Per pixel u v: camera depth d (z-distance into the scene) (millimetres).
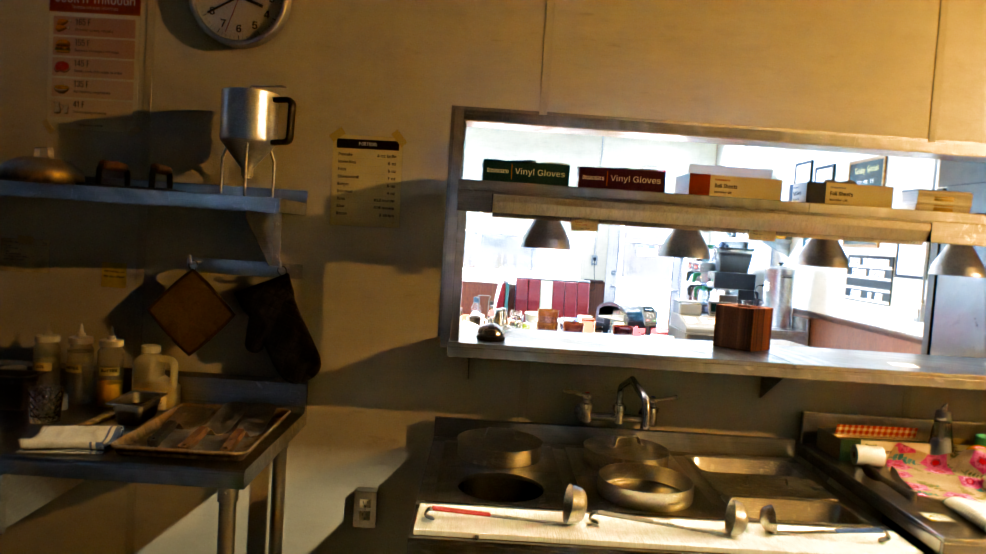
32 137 2287
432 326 2330
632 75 2293
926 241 2073
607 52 2288
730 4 2284
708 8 2284
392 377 2337
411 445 2350
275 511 2251
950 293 3010
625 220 2064
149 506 2353
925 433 2316
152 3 2265
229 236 2309
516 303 8568
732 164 8059
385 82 2287
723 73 2295
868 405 2356
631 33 2286
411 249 2316
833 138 2305
